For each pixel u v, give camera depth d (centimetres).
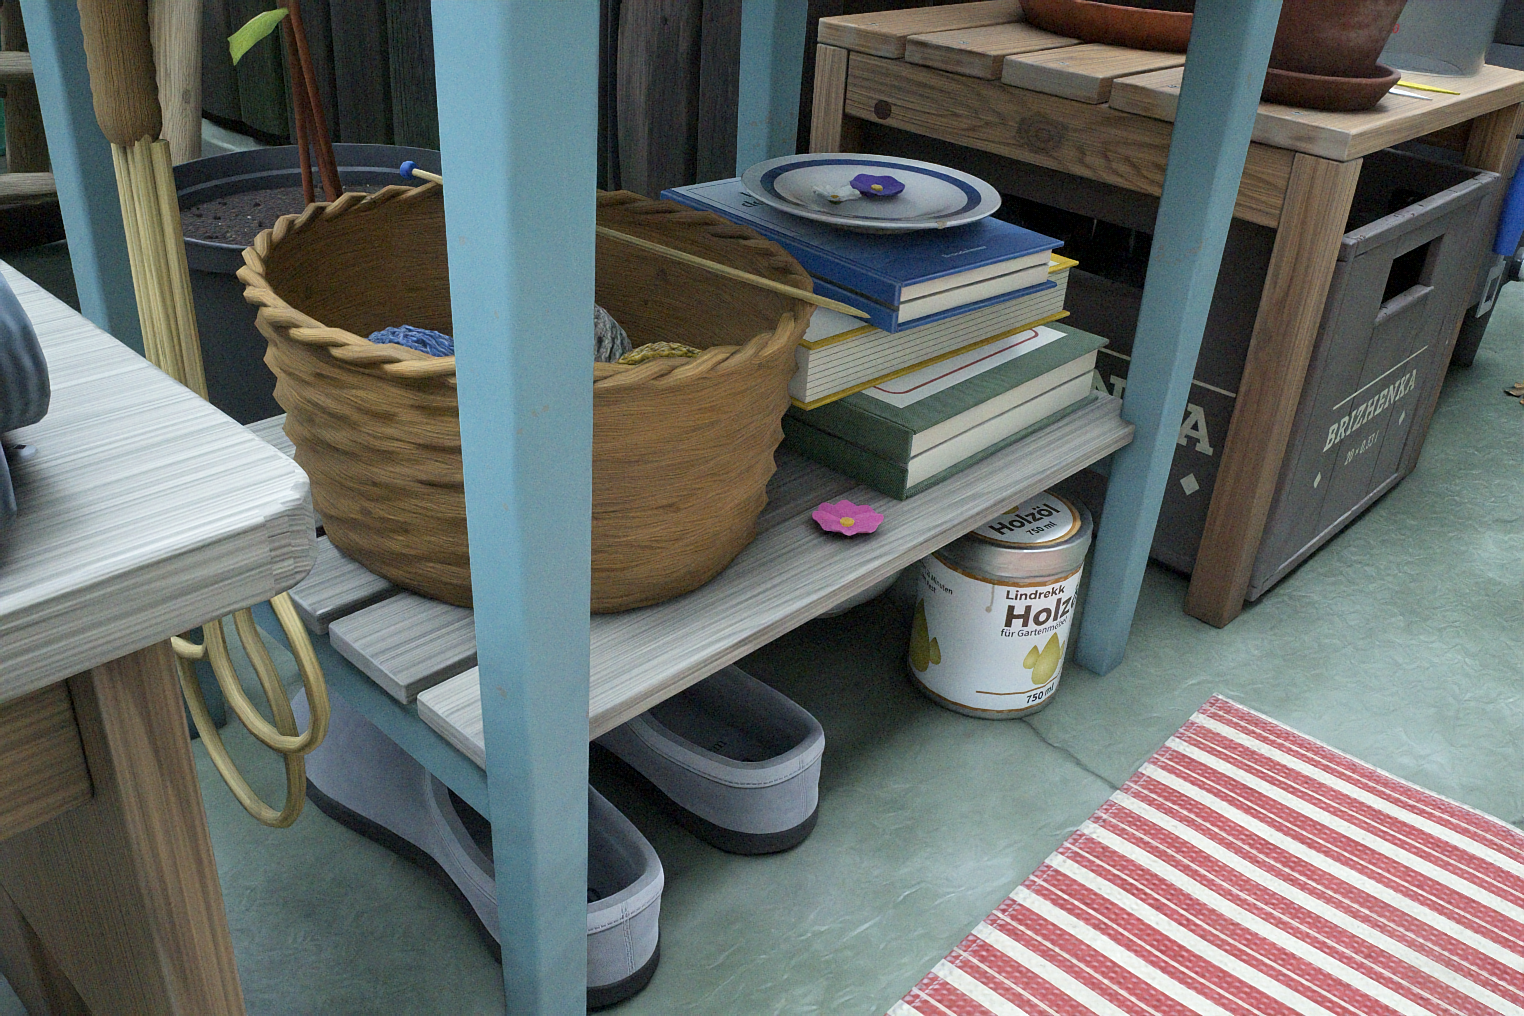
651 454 51.3
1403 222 84.2
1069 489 98.7
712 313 66.5
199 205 95.2
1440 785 76.0
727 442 53.1
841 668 82.9
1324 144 74.2
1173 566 94.4
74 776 32.9
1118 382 92.8
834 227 71.9
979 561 74.3
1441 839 70.9
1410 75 91.6
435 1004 58.6
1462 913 66.4
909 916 65.0
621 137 111.4
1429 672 86.2
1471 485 111.4
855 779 73.7
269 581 30.9
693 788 67.3
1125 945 63.3
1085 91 83.4
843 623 87.4
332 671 56.2
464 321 39.0
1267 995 61.2
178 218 45.4
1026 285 72.5
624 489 51.8
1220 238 70.8
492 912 58.8
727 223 65.3
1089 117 84.0
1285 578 95.9
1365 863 69.3
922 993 60.0
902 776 74.2
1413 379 100.9
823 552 61.3
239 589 30.4
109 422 33.7
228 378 85.9
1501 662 87.8
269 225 91.3
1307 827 71.5
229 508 30.2
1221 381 87.4
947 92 90.8
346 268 65.6
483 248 37.1
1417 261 103.3
